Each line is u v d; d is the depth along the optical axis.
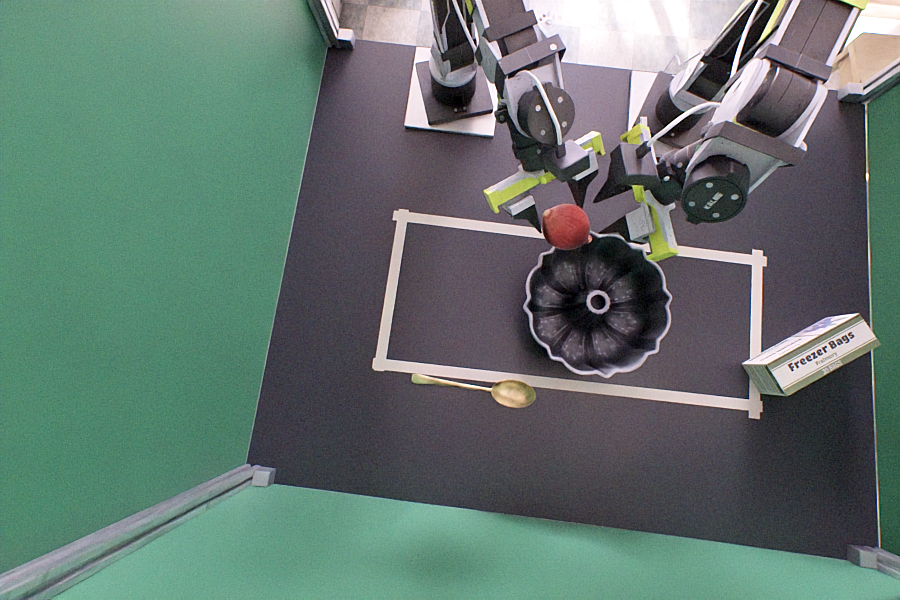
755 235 0.858
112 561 0.465
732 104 0.416
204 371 0.631
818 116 0.899
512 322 0.830
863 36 1.247
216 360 0.657
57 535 0.429
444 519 0.712
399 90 0.910
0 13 0.328
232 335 0.693
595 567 0.599
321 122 0.898
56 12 0.369
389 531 0.635
